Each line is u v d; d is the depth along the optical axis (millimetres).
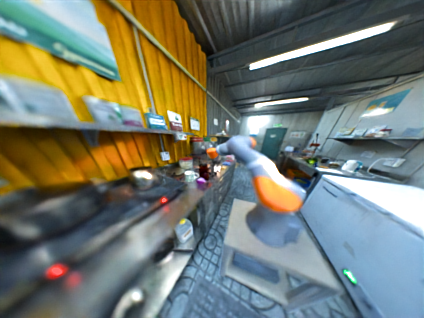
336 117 1787
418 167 788
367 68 1387
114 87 569
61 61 412
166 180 661
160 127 700
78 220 305
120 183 658
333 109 1885
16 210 223
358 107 1416
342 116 1660
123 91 595
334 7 767
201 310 521
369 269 513
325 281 332
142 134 763
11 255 234
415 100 893
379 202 544
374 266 498
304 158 1749
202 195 587
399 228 449
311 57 1253
